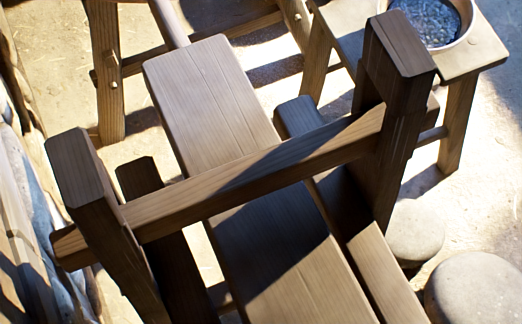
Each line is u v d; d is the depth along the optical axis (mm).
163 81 1229
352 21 1364
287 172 1031
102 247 925
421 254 1598
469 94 1460
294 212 1112
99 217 857
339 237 1214
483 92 1823
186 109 1201
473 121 1791
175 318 1161
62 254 980
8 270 987
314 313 1040
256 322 1038
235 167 1026
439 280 1549
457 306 1514
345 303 1044
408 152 1065
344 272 1065
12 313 918
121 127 1760
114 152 1779
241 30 1711
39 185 1330
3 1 1973
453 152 1651
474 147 1762
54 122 1817
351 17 1368
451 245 1663
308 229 1098
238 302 1058
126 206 1006
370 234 1210
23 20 1946
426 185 1724
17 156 1250
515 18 1911
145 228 1000
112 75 1642
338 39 1348
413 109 952
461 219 1688
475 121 1790
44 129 1810
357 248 1201
